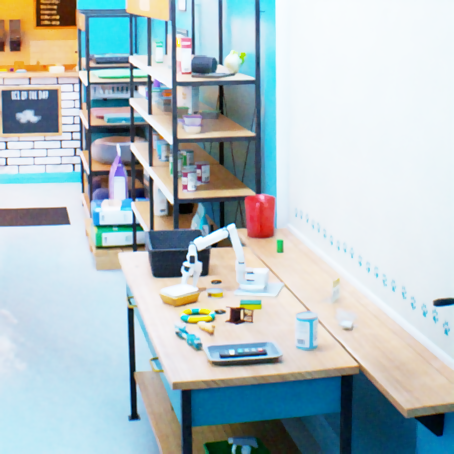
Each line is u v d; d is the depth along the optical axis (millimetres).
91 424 4398
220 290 3840
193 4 6977
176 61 5066
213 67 5256
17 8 12791
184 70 5429
